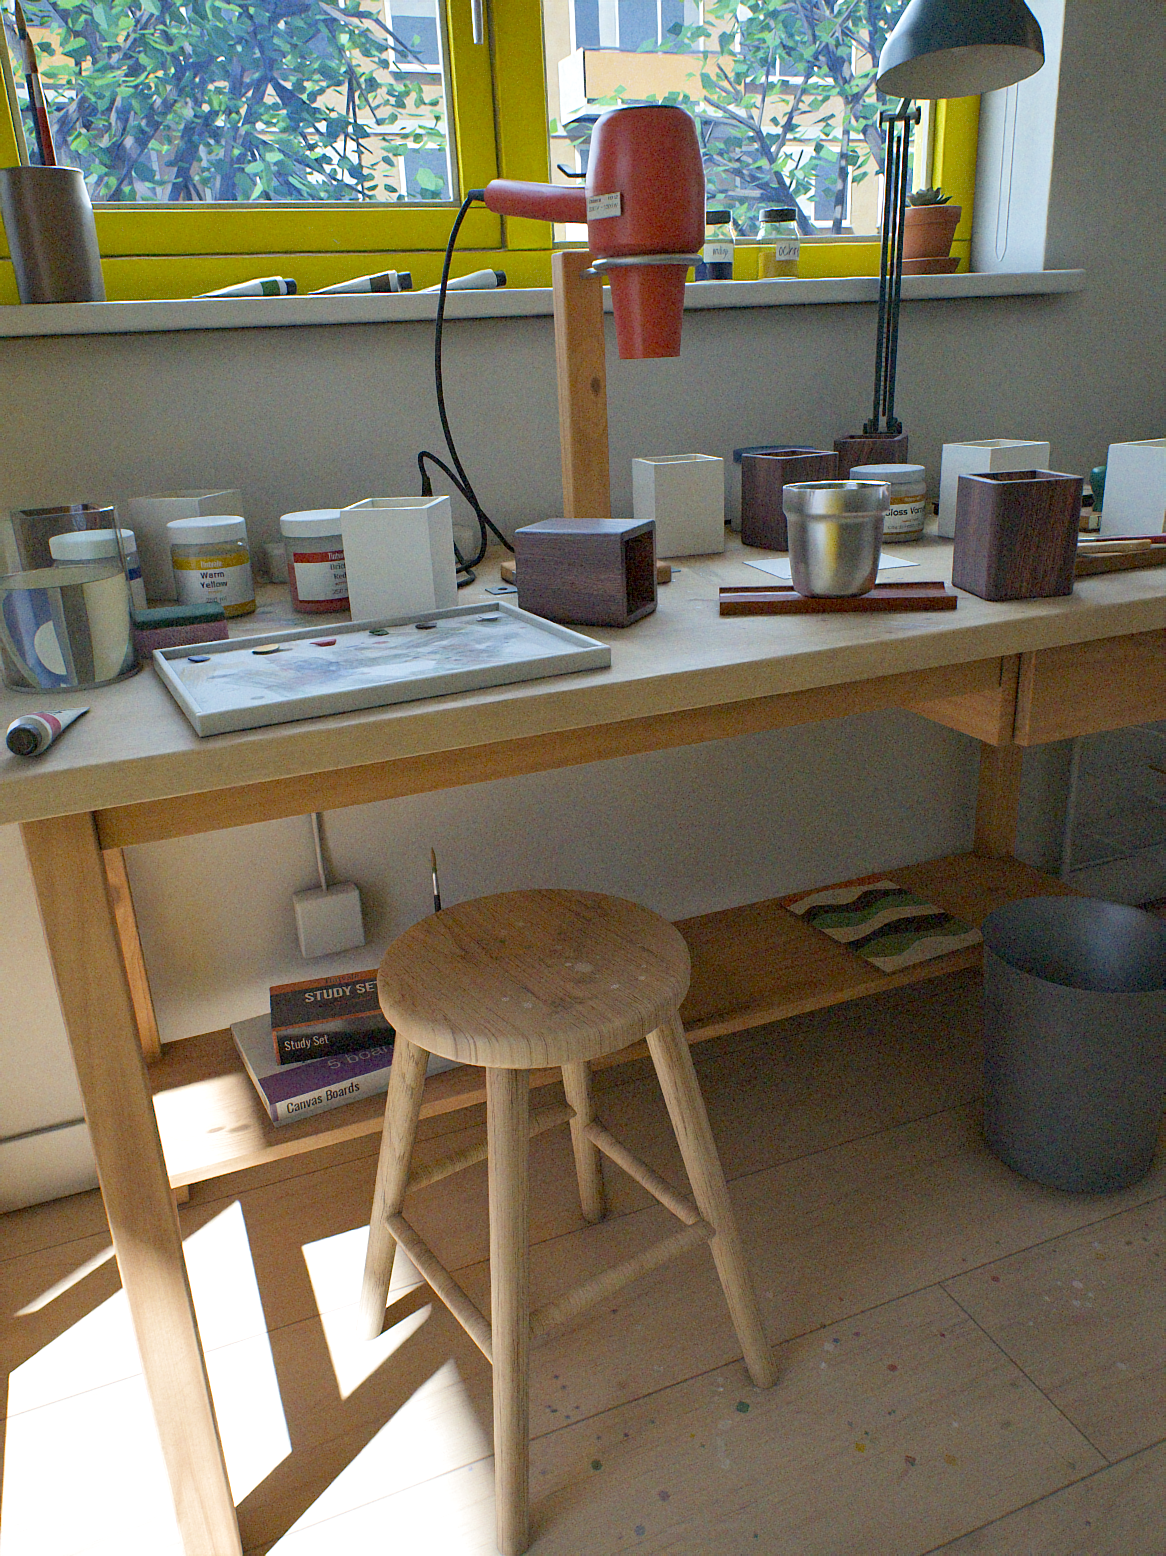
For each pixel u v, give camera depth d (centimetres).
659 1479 109.1
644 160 89.1
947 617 97.4
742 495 134.4
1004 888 173.1
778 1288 130.1
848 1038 175.3
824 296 148.2
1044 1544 101.7
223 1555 100.6
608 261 92.9
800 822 177.8
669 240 91.1
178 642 97.2
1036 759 192.1
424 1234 140.7
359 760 78.3
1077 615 98.1
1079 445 176.0
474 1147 124.3
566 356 109.4
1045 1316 124.8
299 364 131.6
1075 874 202.1
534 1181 148.7
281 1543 105.0
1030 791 193.8
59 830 77.2
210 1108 131.4
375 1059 133.2
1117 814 203.2
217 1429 97.3
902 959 153.8
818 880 182.6
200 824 81.6
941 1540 102.4
